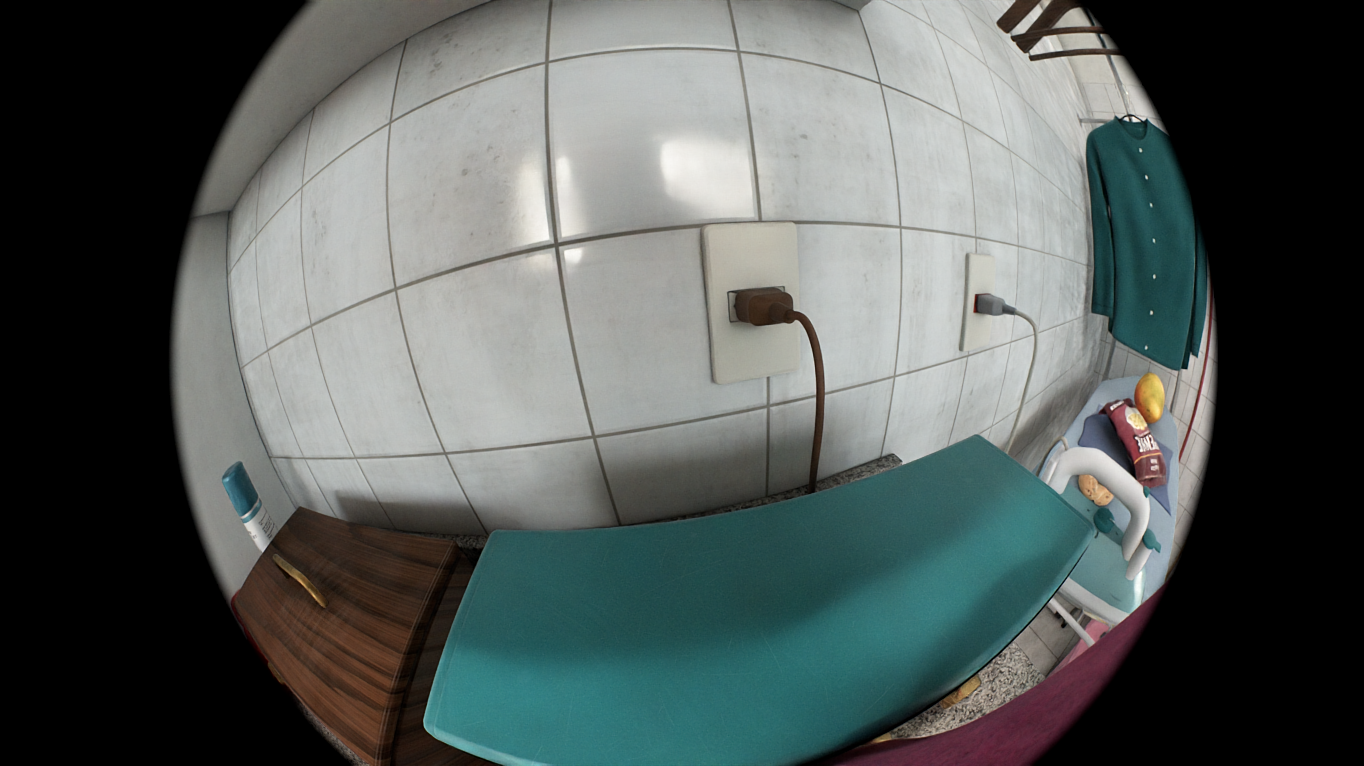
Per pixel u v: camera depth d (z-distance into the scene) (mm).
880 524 114
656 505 285
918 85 204
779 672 65
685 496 287
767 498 299
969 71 199
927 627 63
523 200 189
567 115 176
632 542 125
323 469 198
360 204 149
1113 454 194
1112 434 229
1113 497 137
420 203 168
